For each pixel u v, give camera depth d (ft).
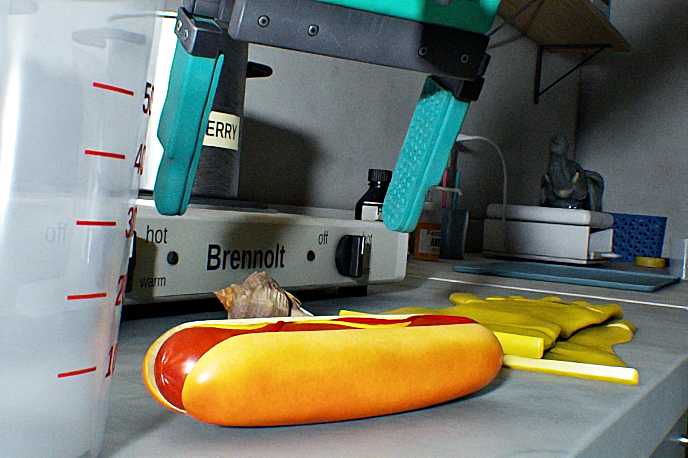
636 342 1.905
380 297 2.460
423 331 1.029
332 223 2.113
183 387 0.834
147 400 1.008
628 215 7.232
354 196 4.937
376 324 1.034
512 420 1.054
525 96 7.631
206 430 0.897
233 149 2.349
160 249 1.549
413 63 1.212
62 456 0.772
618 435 1.158
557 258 5.455
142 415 0.937
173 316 1.731
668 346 1.880
